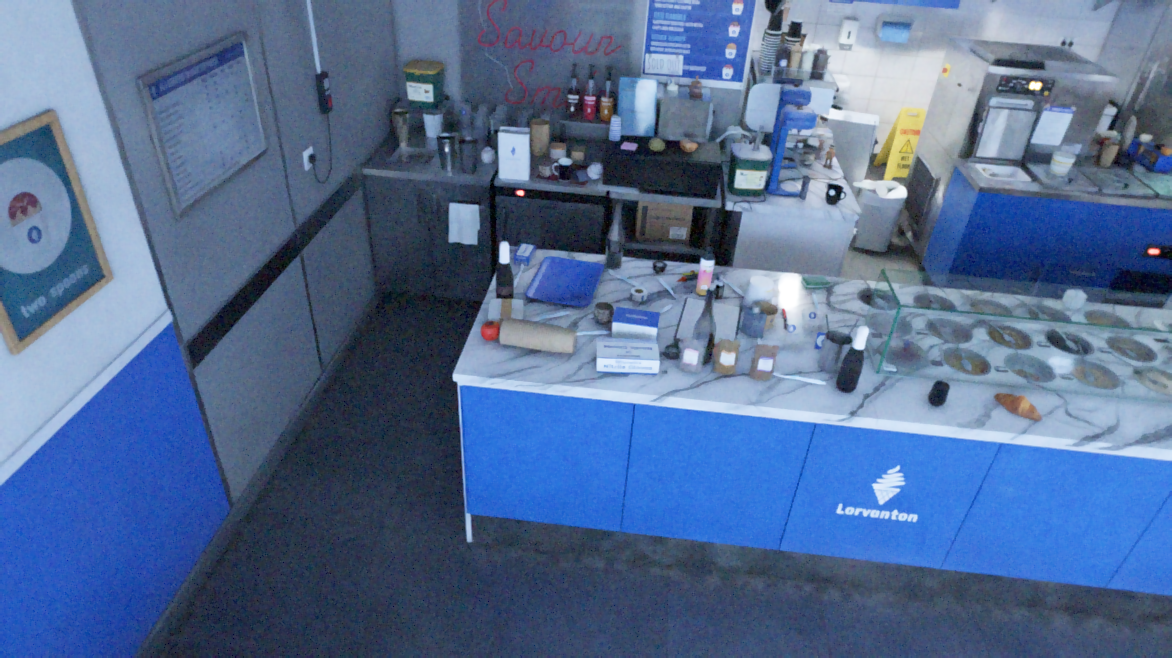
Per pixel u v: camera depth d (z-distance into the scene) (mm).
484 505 2901
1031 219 4313
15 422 1871
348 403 3704
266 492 3193
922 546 2782
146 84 2205
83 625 2191
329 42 3439
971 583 2874
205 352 2664
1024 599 2894
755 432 2558
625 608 2813
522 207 4000
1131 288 4505
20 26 1767
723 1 3981
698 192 3880
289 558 2918
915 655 2714
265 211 3011
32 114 1828
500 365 2546
